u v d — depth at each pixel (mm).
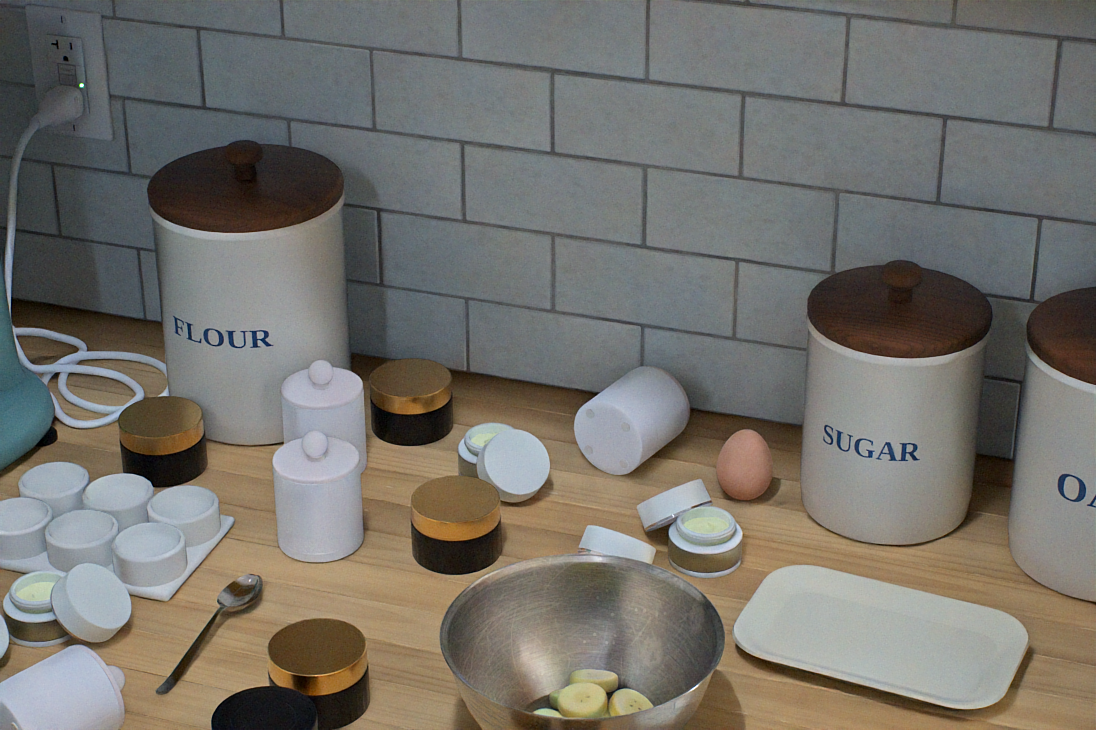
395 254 1852
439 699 1488
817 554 1639
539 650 1492
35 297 2000
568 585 1494
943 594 1592
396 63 1770
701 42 1675
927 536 1645
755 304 1761
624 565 1484
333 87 1799
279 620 1571
